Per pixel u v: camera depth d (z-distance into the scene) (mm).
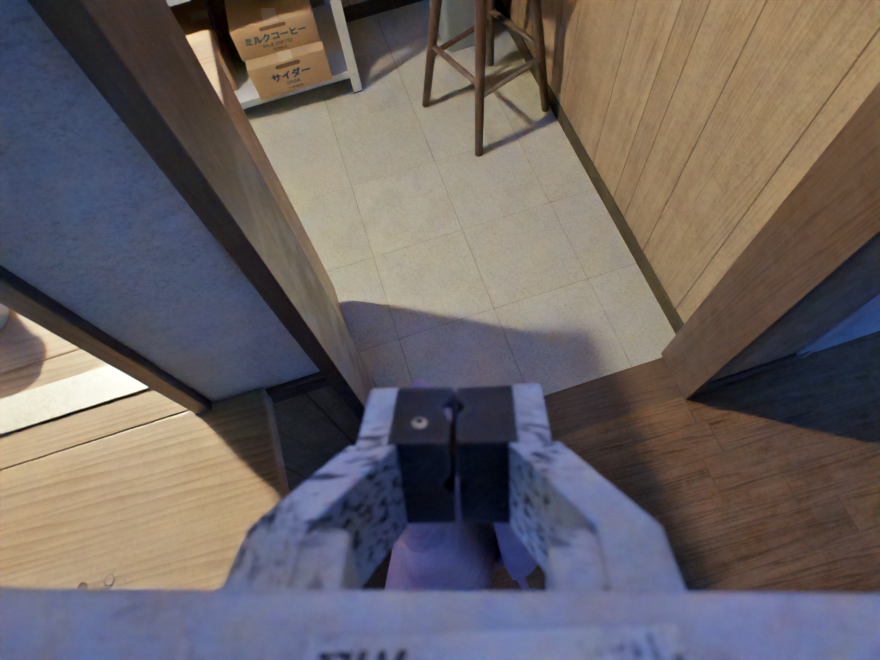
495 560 535
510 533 212
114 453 624
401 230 1832
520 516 87
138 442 627
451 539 202
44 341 692
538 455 80
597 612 51
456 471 98
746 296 1116
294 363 616
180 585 560
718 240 1269
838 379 1508
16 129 281
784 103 962
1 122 276
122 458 621
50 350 686
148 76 284
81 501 605
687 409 1510
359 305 1730
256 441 615
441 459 87
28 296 378
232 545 572
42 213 332
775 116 990
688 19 1136
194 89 373
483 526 333
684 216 1375
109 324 450
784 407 1490
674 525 1394
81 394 653
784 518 1379
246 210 416
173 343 505
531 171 1886
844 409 1474
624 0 1338
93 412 647
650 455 1469
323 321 639
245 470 603
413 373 1622
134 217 357
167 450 620
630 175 1580
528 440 84
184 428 629
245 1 1858
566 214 1803
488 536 372
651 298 1655
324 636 50
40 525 598
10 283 364
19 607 56
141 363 504
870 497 1382
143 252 388
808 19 865
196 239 393
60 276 384
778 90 966
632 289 1672
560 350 1612
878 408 1468
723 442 1466
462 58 2136
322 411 781
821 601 50
